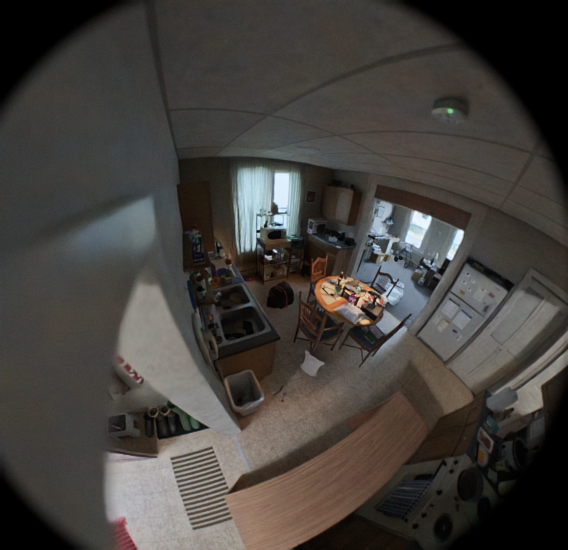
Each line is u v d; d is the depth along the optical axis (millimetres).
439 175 969
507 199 454
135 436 1157
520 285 681
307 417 1567
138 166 207
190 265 908
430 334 2068
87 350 53
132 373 887
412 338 2388
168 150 708
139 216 169
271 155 2327
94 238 71
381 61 153
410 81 177
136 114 159
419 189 1764
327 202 3460
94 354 59
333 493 450
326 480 515
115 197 131
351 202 2874
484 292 1170
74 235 52
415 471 650
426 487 383
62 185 51
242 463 1155
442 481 349
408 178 1763
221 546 443
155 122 319
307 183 3257
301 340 2500
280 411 1639
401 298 3377
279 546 245
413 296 3451
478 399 709
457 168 605
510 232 717
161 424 1309
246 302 1984
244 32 136
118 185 136
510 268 798
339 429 1411
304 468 583
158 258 264
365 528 398
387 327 2654
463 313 1498
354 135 839
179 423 1424
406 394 1602
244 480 1011
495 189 479
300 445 1309
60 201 52
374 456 572
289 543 256
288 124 860
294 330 2663
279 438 1383
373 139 806
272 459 1197
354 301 2018
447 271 1701
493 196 602
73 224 52
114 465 840
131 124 148
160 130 417
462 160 463
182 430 1364
